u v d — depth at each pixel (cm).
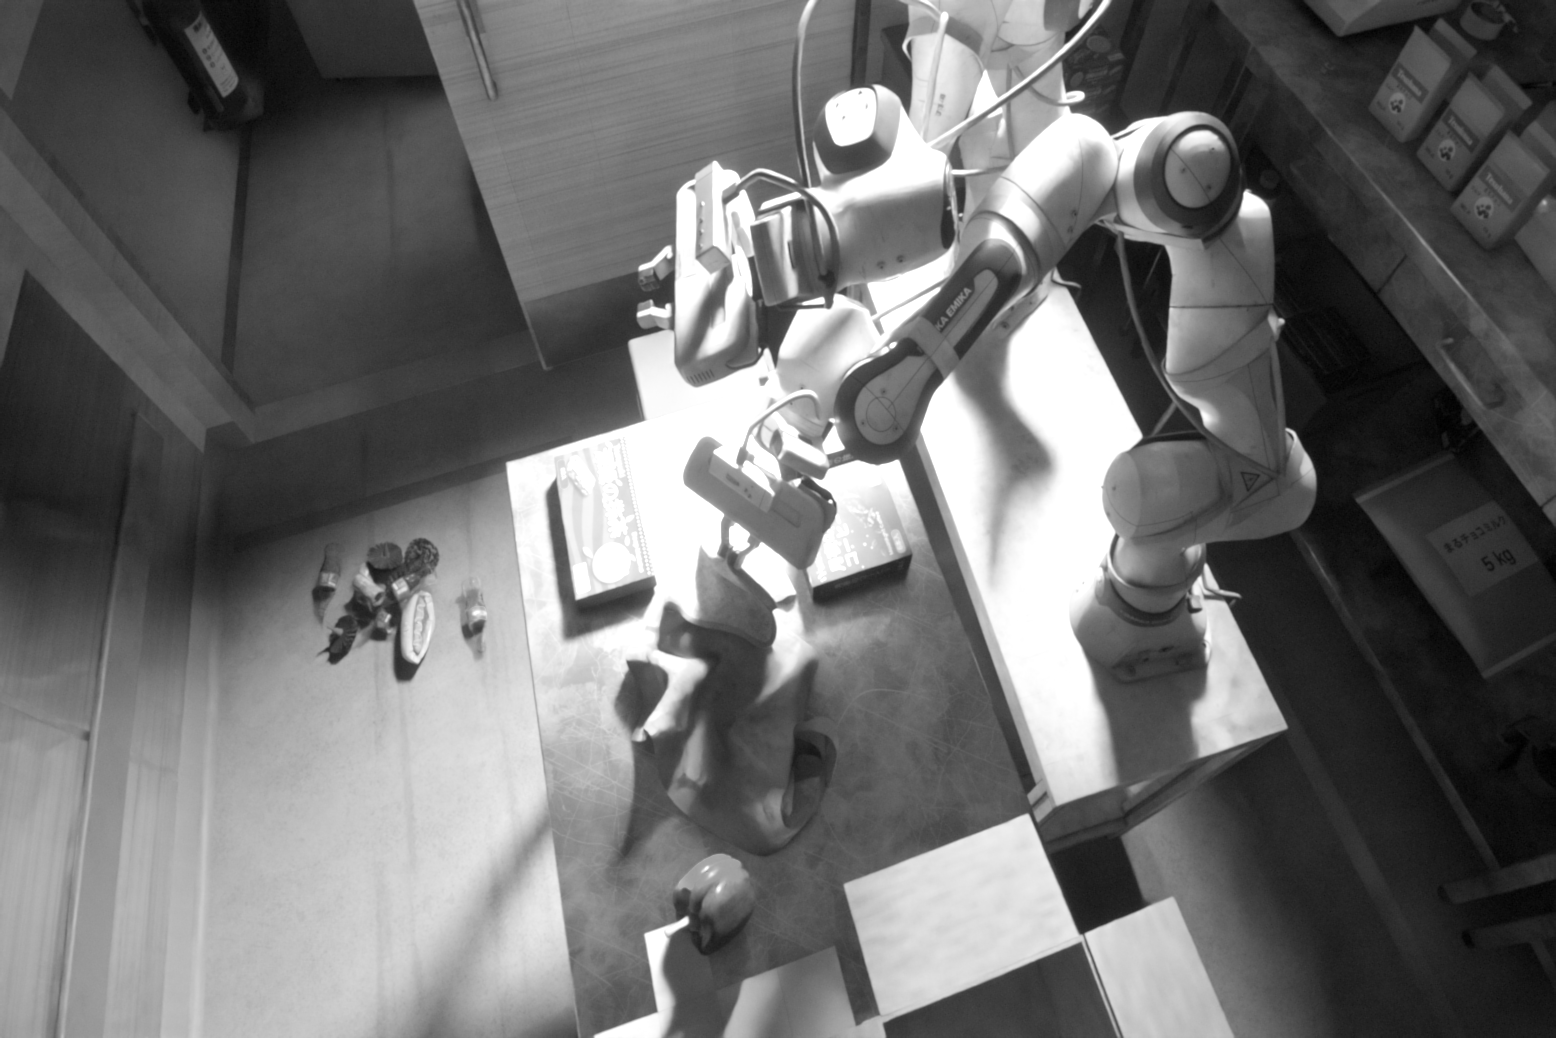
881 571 110.9
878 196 69.2
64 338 173.5
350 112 300.9
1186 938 76.5
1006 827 81.8
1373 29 165.8
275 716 195.7
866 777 100.5
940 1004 88.6
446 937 172.2
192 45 237.5
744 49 182.1
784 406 91.7
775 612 110.9
